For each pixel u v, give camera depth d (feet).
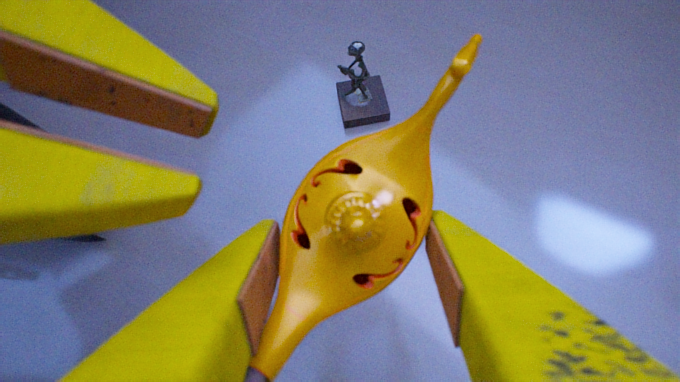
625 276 0.861
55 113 1.148
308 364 0.816
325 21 1.260
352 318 0.852
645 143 1.005
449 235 0.325
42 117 1.144
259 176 1.020
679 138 1.006
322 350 0.826
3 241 0.216
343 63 1.177
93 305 0.893
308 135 1.068
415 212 0.352
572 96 1.081
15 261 0.950
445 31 1.213
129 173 0.227
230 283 0.277
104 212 0.219
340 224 0.269
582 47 1.157
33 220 0.199
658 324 0.815
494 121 1.058
